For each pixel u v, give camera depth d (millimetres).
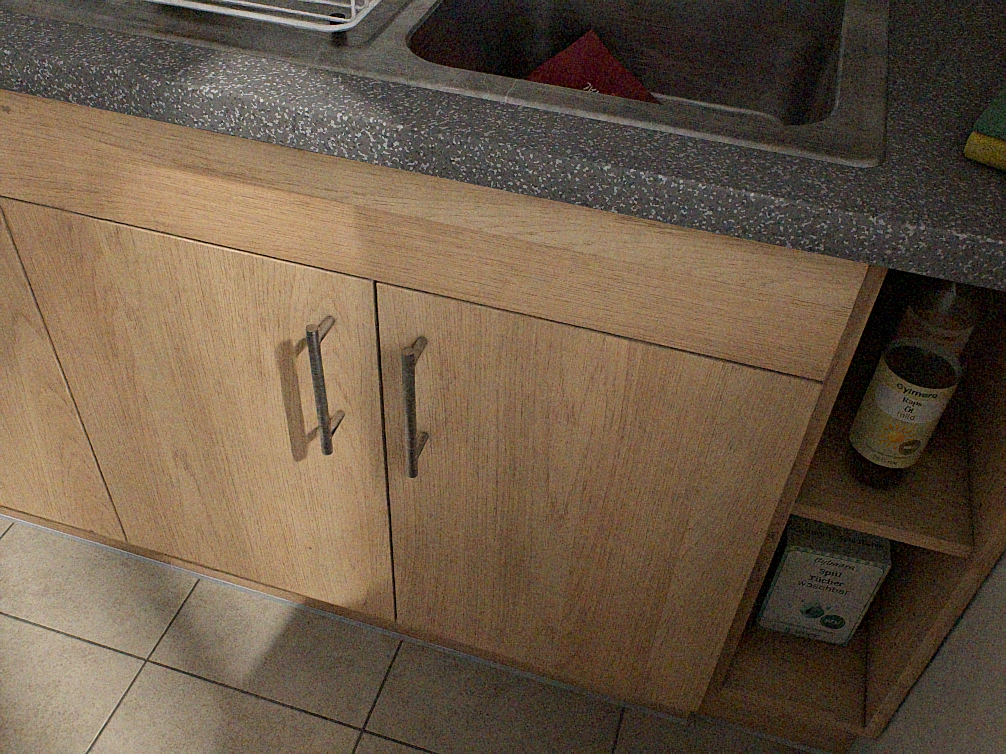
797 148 683
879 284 744
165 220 883
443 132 687
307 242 847
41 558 1475
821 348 757
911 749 1029
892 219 628
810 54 1005
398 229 807
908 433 898
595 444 908
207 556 1276
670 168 663
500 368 879
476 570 1108
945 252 630
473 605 1159
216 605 1426
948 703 951
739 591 989
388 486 1063
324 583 1231
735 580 979
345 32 812
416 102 719
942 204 643
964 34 848
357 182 787
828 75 845
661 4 1038
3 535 1504
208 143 807
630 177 663
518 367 871
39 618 1399
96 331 1025
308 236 842
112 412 1118
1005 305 999
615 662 1148
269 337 947
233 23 817
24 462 1257
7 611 1405
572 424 899
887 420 899
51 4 815
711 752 1290
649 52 1073
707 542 953
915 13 879
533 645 1178
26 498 1321
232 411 1046
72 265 964
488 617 1167
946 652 992
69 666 1346
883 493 959
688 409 843
